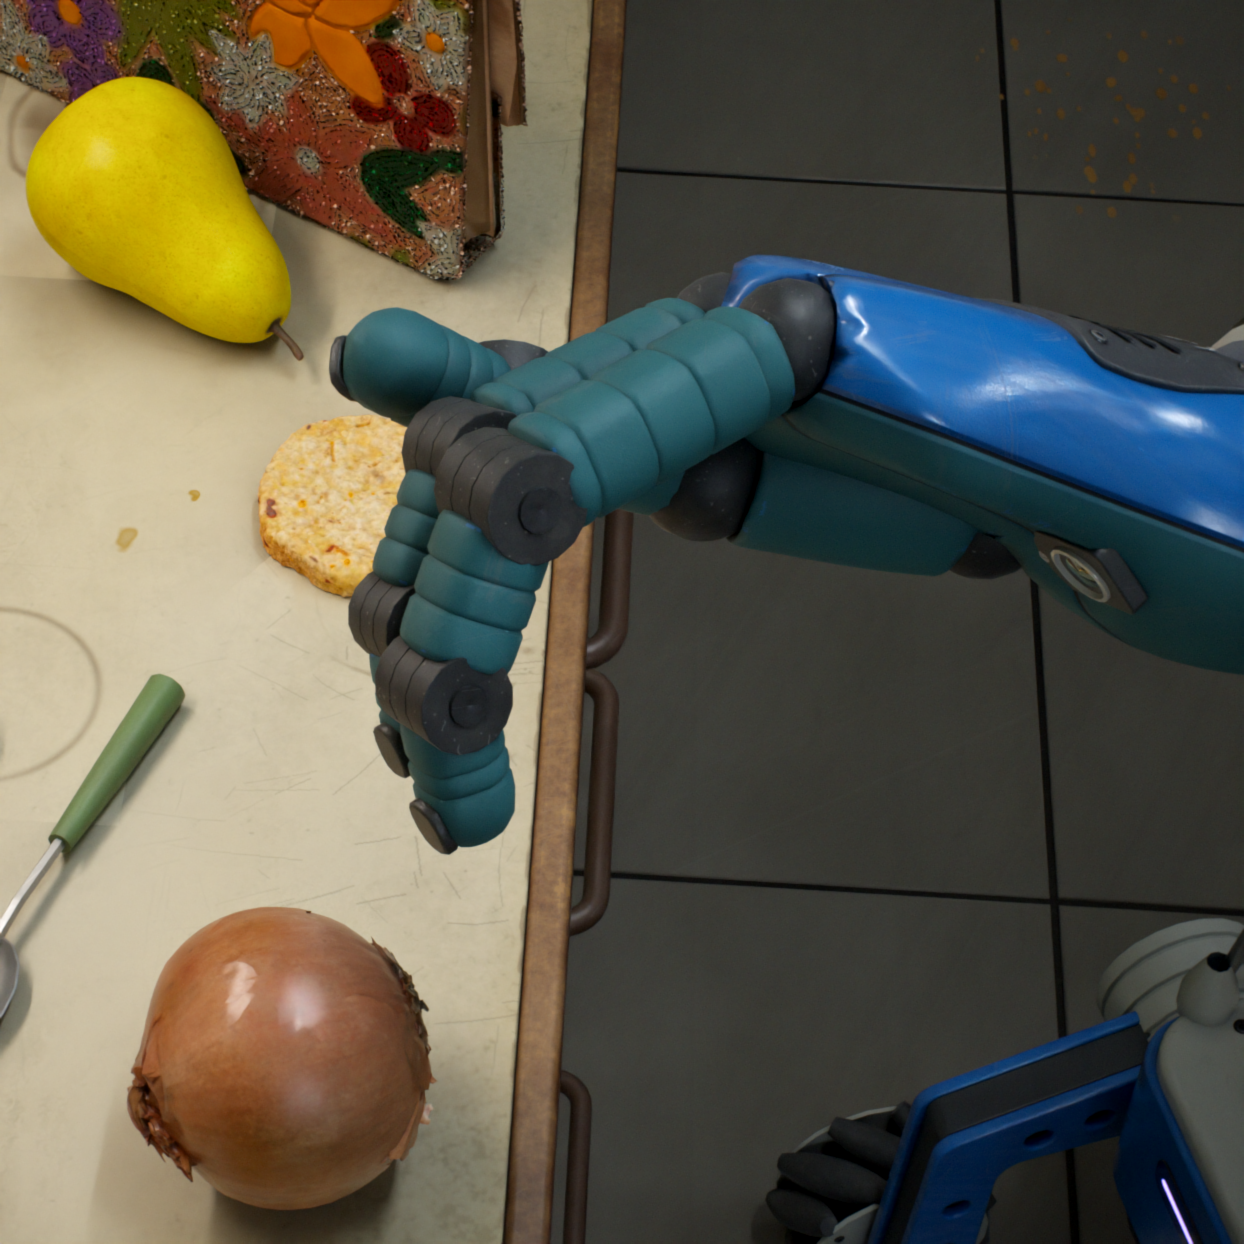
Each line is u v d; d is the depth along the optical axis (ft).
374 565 1.527
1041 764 6.795
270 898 2.857
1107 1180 6.109
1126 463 1.545
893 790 6.732
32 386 3.283
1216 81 8.324
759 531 1.627
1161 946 5.338
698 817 6.673
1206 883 6.586
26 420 3.250
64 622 3.070
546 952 2.823
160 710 2.962
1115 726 6.861
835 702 6.890
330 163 3.376
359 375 1.546
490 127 3.298
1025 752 6.809
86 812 2.879
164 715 2.965
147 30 3.417
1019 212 7.963
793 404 1.517
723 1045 6.296
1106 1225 6.043
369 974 2.540
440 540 1.454
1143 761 6.798
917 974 6.419
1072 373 1.527
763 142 8.121
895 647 6.998
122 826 2.907
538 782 2.955
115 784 2.909
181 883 2.866
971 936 6.484
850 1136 5.709
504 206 3.484
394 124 3.281
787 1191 5.808
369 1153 2.525
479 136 3.307
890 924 6.499
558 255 3.433
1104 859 6.622
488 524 1.427
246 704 3.007
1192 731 6.856
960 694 6.913
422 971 2.808
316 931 2.552
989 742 6.825
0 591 3.095
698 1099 6.212
